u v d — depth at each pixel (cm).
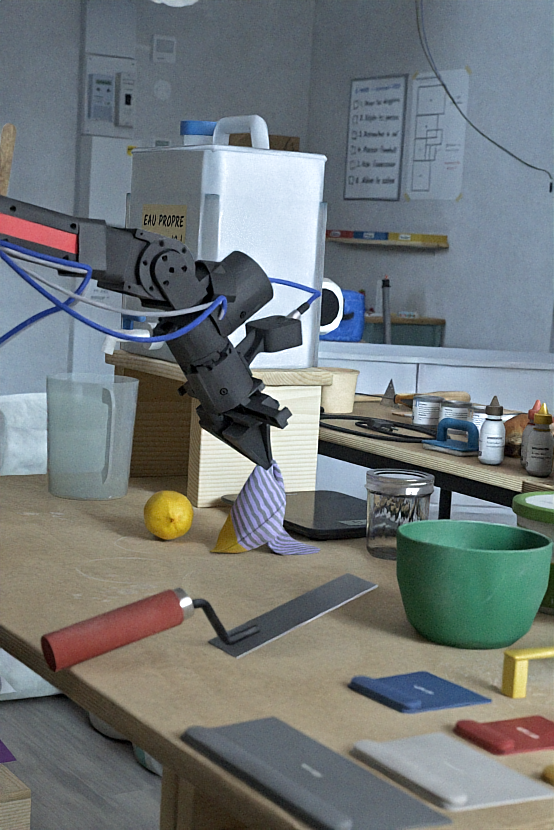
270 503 152.5
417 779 90.4
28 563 145.2
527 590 121.5
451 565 120.4
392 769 92.3
